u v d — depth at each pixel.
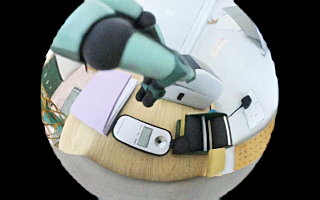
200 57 0.693
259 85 0.085
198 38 0.841
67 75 0.769
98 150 0.091
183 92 0.210
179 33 0.872
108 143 0.113
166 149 0.122
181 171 0.111
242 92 0.187
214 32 0.436
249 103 0.126
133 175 0.084
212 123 0.144
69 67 0.761
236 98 0.219
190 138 0.124
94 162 0.064
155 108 0.214
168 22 0.764
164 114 0.210
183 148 0.107
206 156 0.148
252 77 0.126
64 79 0.706
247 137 0.093
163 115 0.207
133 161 0.107
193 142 0.120
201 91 0.200
